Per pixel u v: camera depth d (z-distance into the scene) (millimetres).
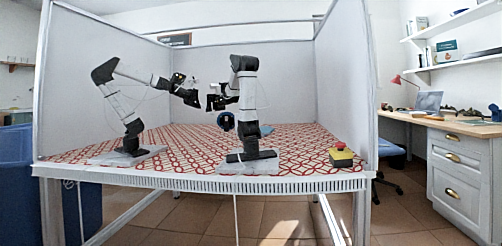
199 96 1459
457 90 1365
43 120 572
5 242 556
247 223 1102
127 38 1006
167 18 2311
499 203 682
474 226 747
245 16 2236
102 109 830
